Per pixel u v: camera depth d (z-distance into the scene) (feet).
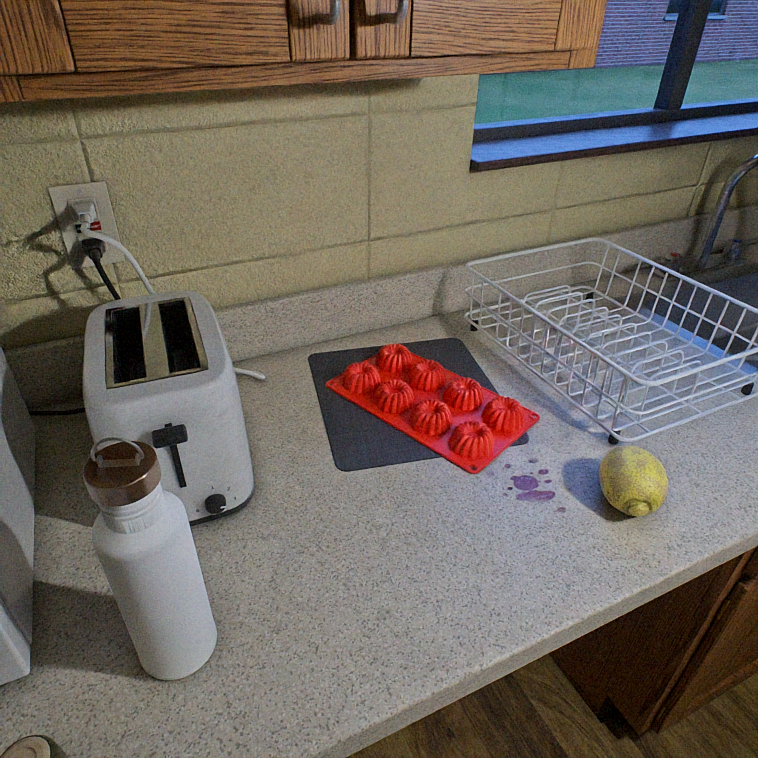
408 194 3.185
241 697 1.696
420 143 3.056
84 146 2.404
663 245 4.254
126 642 1.835
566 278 3.990
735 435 2.698
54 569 2.062
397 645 1.831
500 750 4.126
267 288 3.114
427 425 2.661
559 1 1.835
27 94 1.431
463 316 3.655
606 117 3.946
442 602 1.960
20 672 1.674
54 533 2.197
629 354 3.043
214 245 2.864
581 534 2.206
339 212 3.063
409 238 3.339
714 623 3.194
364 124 2.871
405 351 3.124
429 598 1.972
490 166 3.223
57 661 1.783
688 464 2.533
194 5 1.427
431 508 2.311
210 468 2.086
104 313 2.348
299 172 2.856
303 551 2.133
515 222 3.618
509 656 1.810
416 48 1.718
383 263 3.352
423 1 1.656
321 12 1.556
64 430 2.703
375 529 2.221
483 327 3.392
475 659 1.795
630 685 3.863
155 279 2.825
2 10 1.279
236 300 3.072
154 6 1.393
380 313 3.451
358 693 1.707
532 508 2.314
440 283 3.530
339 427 2.722
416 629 1.877
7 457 2.041
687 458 2.565
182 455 2.011
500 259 3.638
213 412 1.981
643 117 4.087
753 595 3.038
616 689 4.012
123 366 2.268
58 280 2.635
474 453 2.523
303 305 3.191
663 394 2.966
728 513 2.298
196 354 2.263
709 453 2.593
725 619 3.118
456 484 2.423
